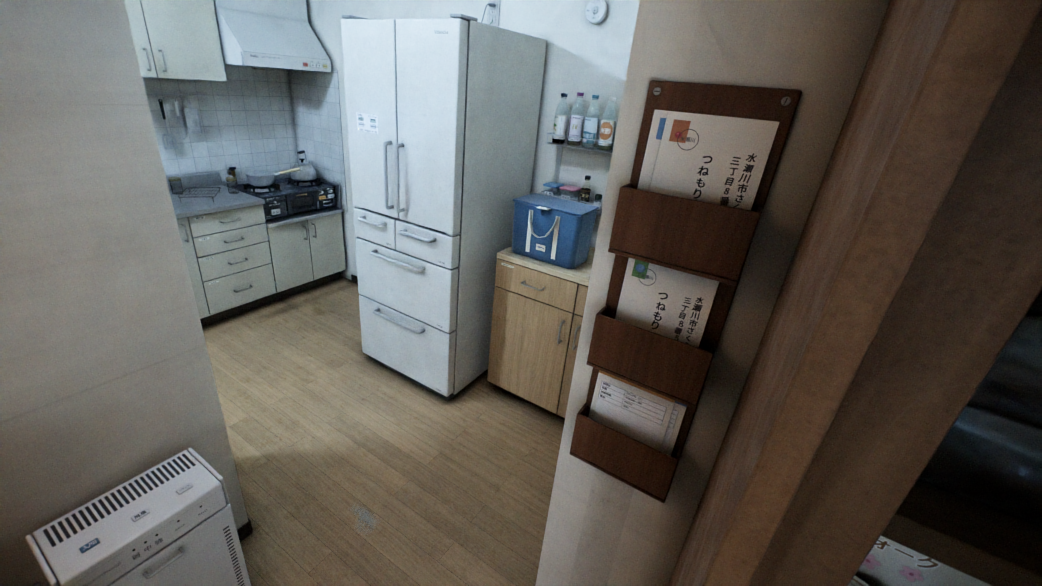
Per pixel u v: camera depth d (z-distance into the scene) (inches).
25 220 38.87
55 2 36.61
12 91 36.07
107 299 45.53
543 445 91.93
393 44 77.63
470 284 94.12
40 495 45.63
